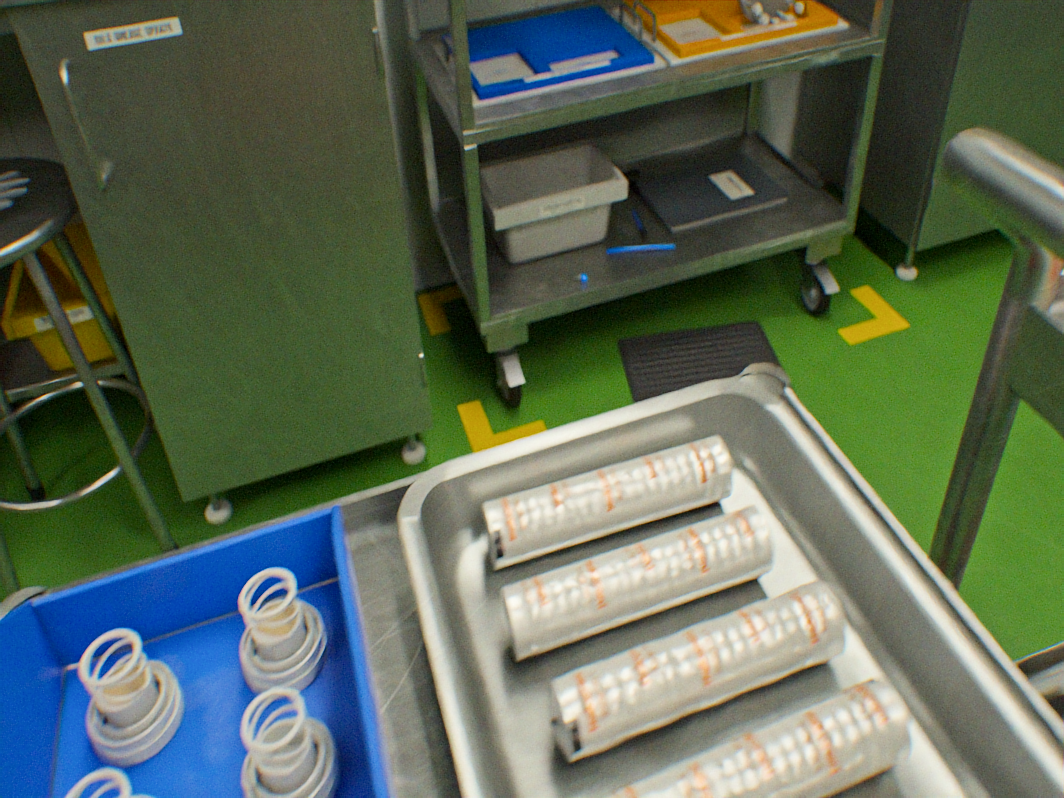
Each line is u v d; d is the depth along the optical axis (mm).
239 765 323
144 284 1327
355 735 329
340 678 347
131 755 323
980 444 526
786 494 397
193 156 1257
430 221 2169
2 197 1277
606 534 386
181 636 366
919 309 2019
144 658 326
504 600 345
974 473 538
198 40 1183
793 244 1878
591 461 406
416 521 367
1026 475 1635
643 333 2012
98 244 1274
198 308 1375
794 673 341
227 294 1379
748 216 1948
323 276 1418
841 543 364
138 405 1923
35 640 334
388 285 1466
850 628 354
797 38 1720
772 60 1632
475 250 1621
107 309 1610
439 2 1913
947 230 1992
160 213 1282
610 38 1716
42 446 1844
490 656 354
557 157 1934
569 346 1992
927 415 1765
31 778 307
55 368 1665
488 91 1565
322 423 1561
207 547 353
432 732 333
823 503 373
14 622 319
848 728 294
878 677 338
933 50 1817
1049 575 1471
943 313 2004
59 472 1784
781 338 1970
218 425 1492
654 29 1714
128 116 1201
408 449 1747
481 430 1803
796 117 2383
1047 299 469
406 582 385
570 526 375
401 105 1999
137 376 1645
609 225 1955
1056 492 1601
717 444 394
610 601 343
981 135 383
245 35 1200
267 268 1380
